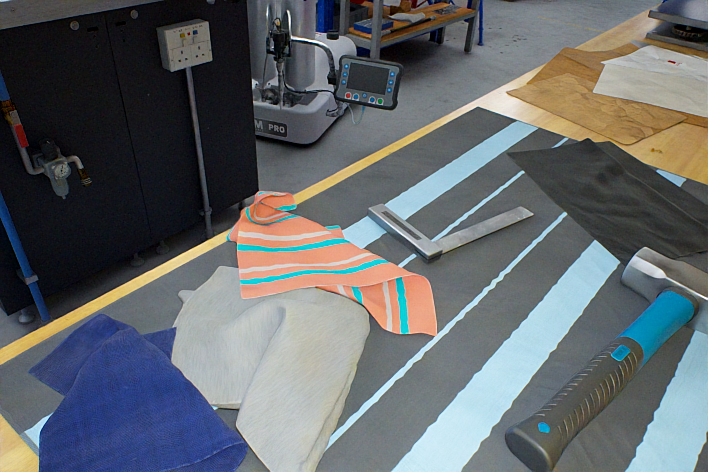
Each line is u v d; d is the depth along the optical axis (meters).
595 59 1.097
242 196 2.109
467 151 0.752
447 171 0.705
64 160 1.437
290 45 2.287
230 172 2.008
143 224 1.807
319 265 0.532
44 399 0.402
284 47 2.315
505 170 0.714
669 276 0.494
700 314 0.482
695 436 0.404
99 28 1.432
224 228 2.094
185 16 1.606
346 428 0.395
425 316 0.487
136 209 1.761
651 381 0.443
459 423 0.403
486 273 0.543
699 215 0.646
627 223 0.625
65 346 0.439
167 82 1.652
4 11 1.238
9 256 1.506
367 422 0.400
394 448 0.384
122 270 1.872
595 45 1.181
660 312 0.463
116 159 1.631
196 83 1.733
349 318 0.451
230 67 1.808
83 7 1.363
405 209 0.629
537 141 0.788
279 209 0.612
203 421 0.380
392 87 2.339
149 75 1.597
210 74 1.759
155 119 1.675
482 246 0.579
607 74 1.024
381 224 0.593
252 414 0.383
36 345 0.443
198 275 0.520
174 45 1.565
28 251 1.542
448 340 0.469
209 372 0.417
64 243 1.617
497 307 0.505
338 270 0.528
